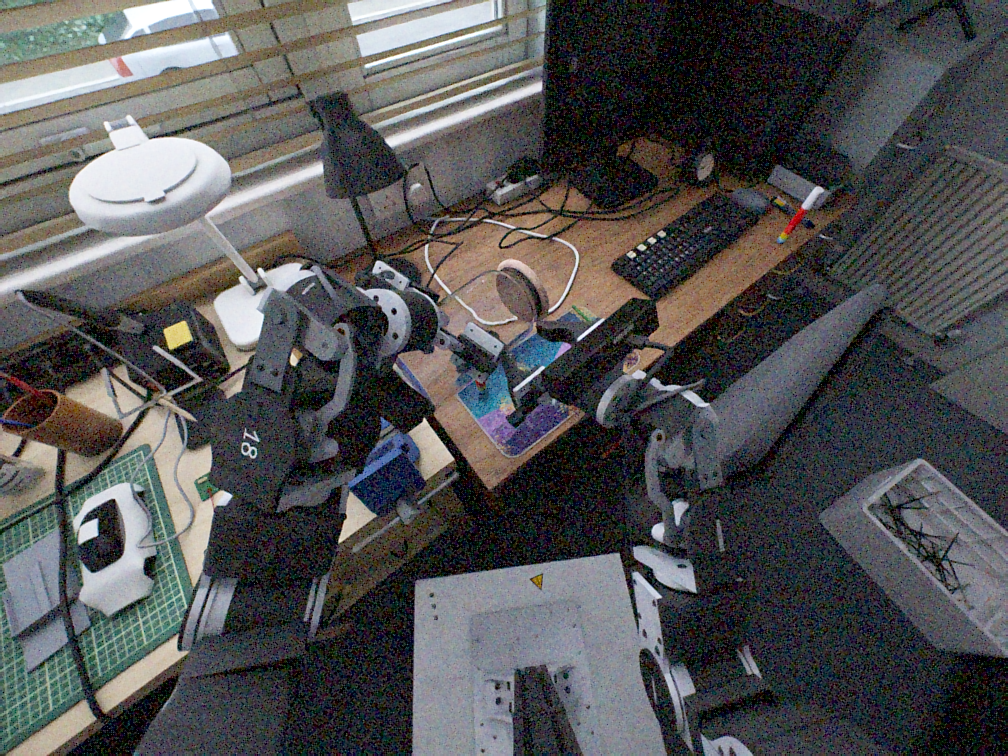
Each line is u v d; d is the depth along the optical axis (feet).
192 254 2.329
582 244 3.049
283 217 2.515
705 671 0.991
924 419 4.906
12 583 1.606
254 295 2.392
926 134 4.258
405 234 3.101
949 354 5.162
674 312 2.685
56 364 2.043
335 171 1.602
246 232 2.436
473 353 1.166
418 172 2.809
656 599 0.979
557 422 2.234
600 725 2.198
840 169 3.111
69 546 1.693
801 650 3.637
